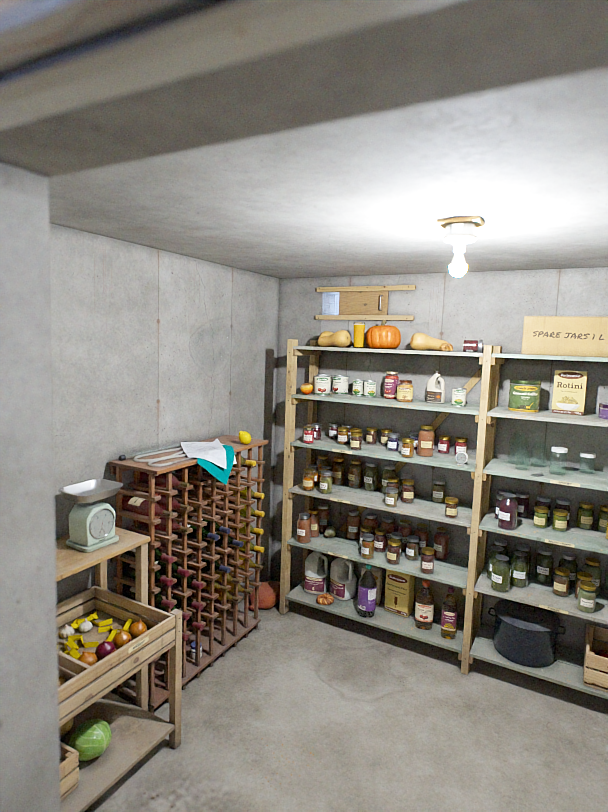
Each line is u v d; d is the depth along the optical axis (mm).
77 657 1944
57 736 1075
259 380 3444
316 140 1115
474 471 2661
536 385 2623
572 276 2698
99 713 2232
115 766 1960
